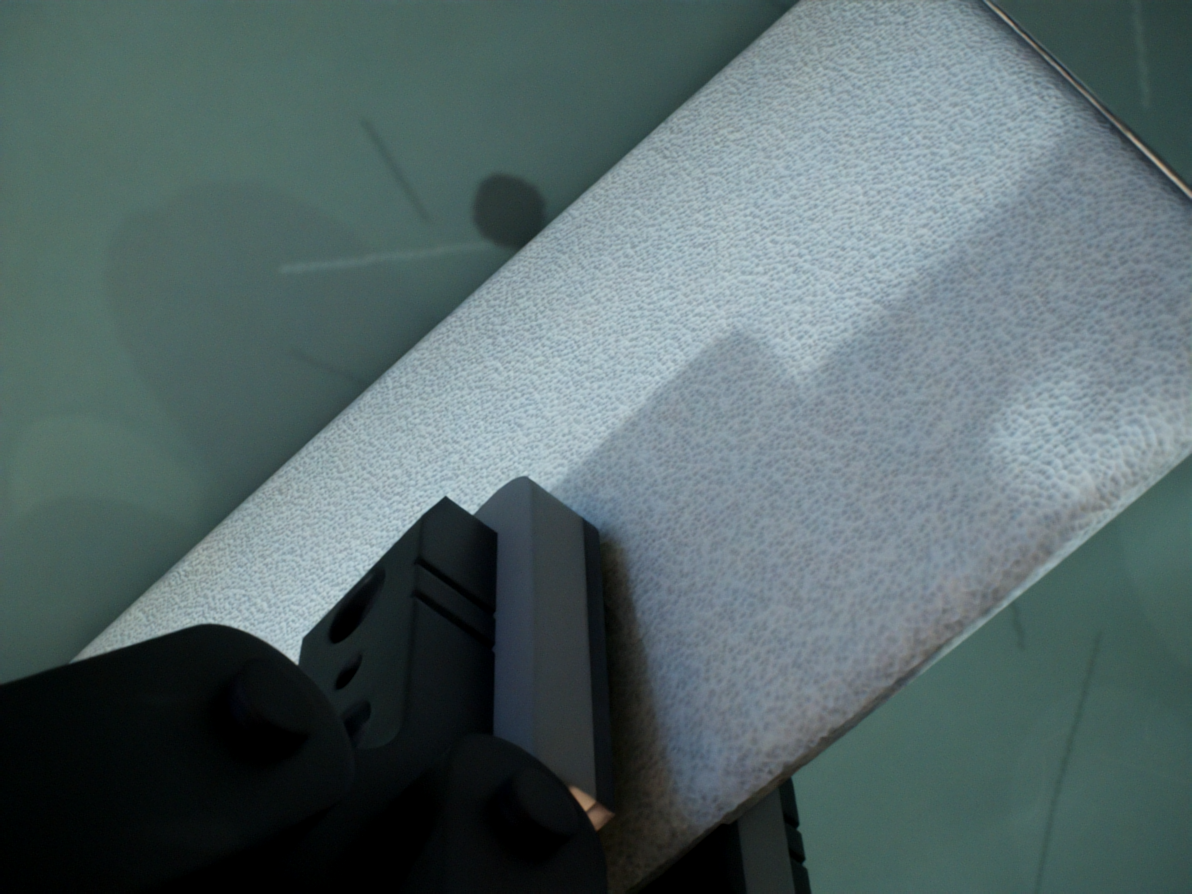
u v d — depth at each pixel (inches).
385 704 5.01
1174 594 9.39
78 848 3.41
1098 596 9.32
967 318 5.56
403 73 7.46
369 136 7.57
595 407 6.69
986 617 5.02
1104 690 9.65
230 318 7.89
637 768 5.41
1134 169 5.45
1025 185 5.73
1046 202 5.61
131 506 8.27
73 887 3.33
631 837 5.29
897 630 5.05
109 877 3.42
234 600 7.72
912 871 10.10
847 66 6.86
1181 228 5.14
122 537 8.34
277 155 7.56
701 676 5.46
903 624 5.05
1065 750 9.82
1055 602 9.30
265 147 7.53
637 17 7.48
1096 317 5.16
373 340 8.03
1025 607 9.28
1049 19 7.71
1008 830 10.06
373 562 7.13
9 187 7.45
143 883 3.47
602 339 6.93
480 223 7.83
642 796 5.33
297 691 4.12
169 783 3.72
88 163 7.45
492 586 5.66
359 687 5.24
